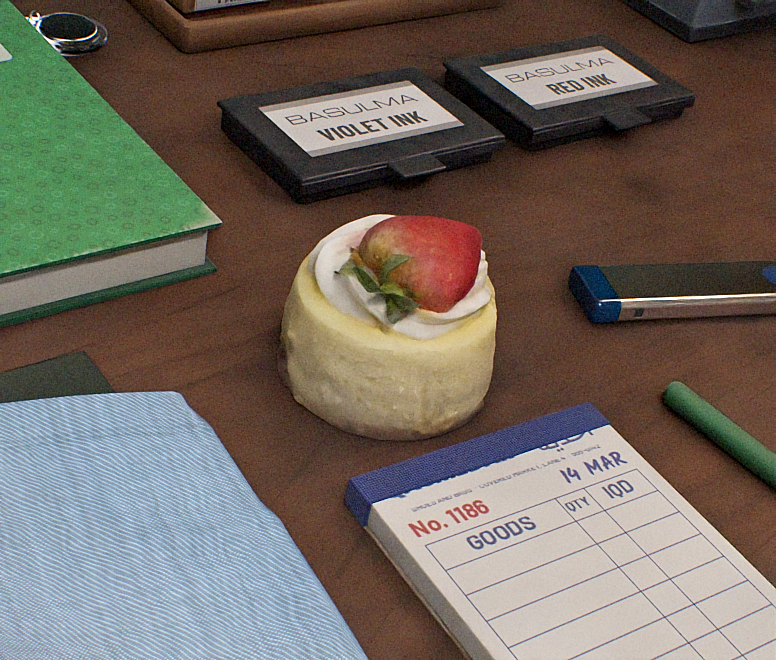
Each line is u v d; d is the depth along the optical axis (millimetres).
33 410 444
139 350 489
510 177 634
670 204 639
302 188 575
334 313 463
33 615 374
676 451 494
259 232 562
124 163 542
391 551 427
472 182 624
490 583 413
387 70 701
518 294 558
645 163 667
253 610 393
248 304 522
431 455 454
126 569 397
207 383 481
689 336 555
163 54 674
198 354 493
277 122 608
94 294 506
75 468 426
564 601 412
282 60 690
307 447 463
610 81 700
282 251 554
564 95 678
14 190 514
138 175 537
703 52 788
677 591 423
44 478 421
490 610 404
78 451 432
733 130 713
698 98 737
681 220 629
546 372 519
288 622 392
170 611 387
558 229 604
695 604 420
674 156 678
